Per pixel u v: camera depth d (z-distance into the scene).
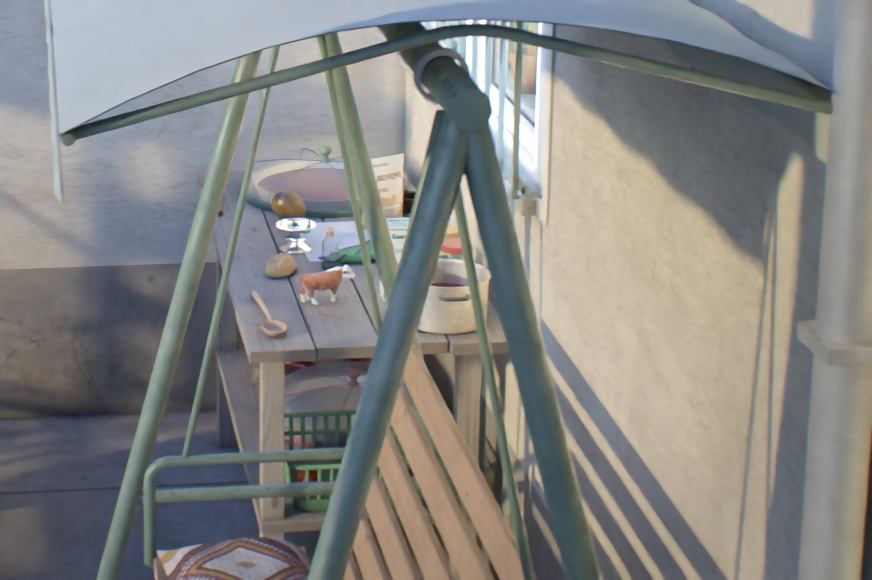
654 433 3.459
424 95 2.535
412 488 3.600
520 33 2.364
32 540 5.046
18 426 5.735
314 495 4.641
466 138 2.392
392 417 3.807
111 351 5.777
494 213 2.415
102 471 5.445
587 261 3.856
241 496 4.206
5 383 5.761
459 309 4.375
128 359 5.789
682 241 3.285
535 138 4.234
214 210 4.053
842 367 2.470
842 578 2.532
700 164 3.187
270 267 4.740
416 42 2.350
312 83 5.670
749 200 2.972
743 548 3.030
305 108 5.684
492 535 3.108
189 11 2.644
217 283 5.509
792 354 2.815
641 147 3.495
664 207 3.375
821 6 2.684
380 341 2.450
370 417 2.457
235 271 4.792
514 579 2.969
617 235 3.652
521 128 4.438
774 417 2.890
